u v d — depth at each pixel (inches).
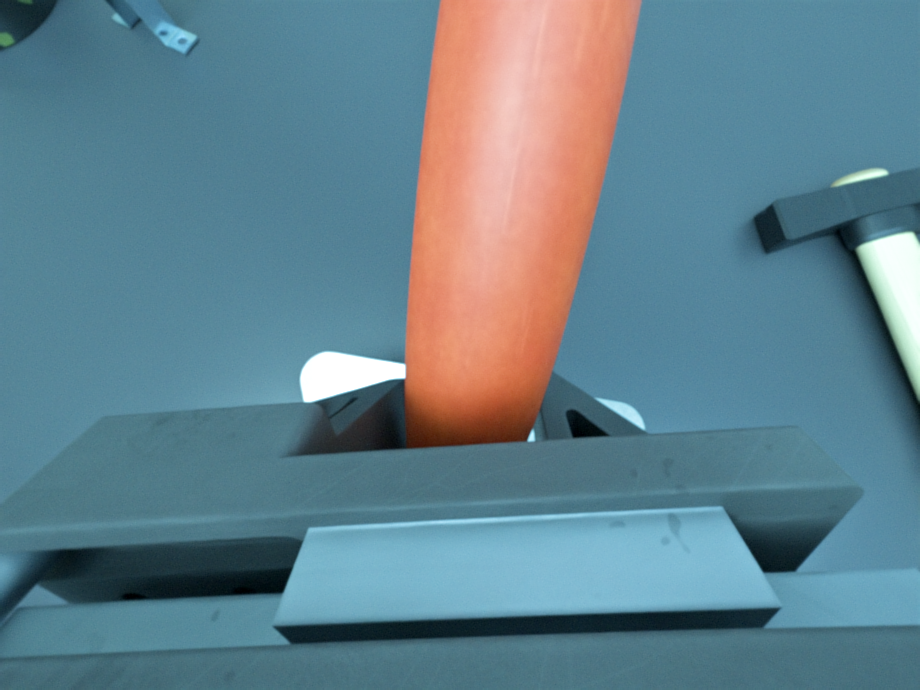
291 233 11.09
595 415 2.98
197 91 12.25
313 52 12.46
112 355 10.45
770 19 12.22
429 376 2.56
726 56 11.97
